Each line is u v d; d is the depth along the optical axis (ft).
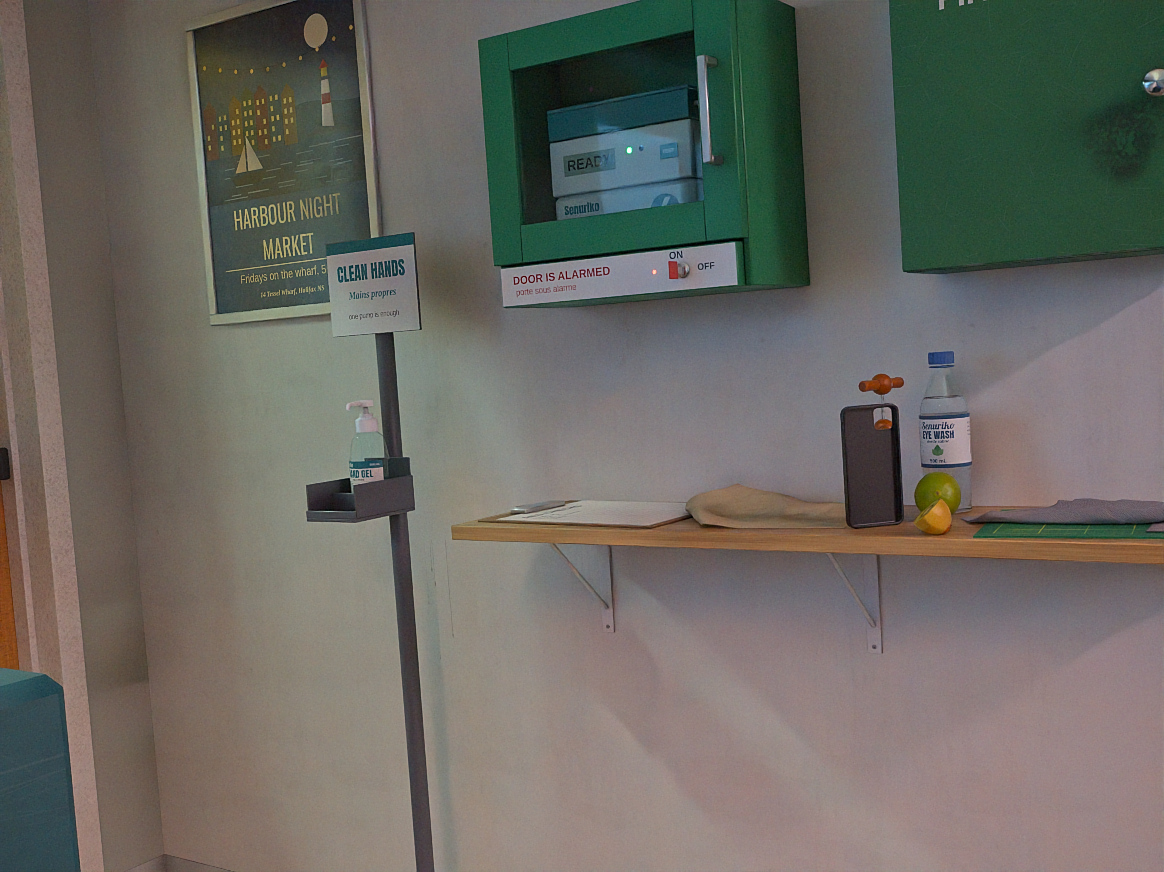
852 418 5.318
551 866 7.323
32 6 8.558
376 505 6.796
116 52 8.787
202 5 8.273
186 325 8.643
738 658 6.525
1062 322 5.497
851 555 6.132
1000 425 5.684
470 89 7.139
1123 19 4.804
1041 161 5.014
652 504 6.492
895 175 5.844
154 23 8.545
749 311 6.313
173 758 9.145
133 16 8.655
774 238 5.795
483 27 7.051
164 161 8.615
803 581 6.284
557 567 7.106
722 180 5.572
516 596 7.285
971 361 5.729
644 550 6.779
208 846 9.017
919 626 5.976
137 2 8.620
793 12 6.015
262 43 7.967
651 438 6.692
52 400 8.581
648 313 6.634
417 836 7.274
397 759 7.920
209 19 8.192
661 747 6.833
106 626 8.937
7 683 0.686
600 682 7.015
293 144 7.898
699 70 5.455
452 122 7.230
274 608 8.415
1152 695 5.433
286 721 8.450
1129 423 5.385
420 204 7.414
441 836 7.774
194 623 8.880
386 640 7.880
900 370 5.915
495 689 7.433
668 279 5.770
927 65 5.227
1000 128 5.089
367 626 7.959
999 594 5.755
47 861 0.690
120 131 8.840
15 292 8.503
